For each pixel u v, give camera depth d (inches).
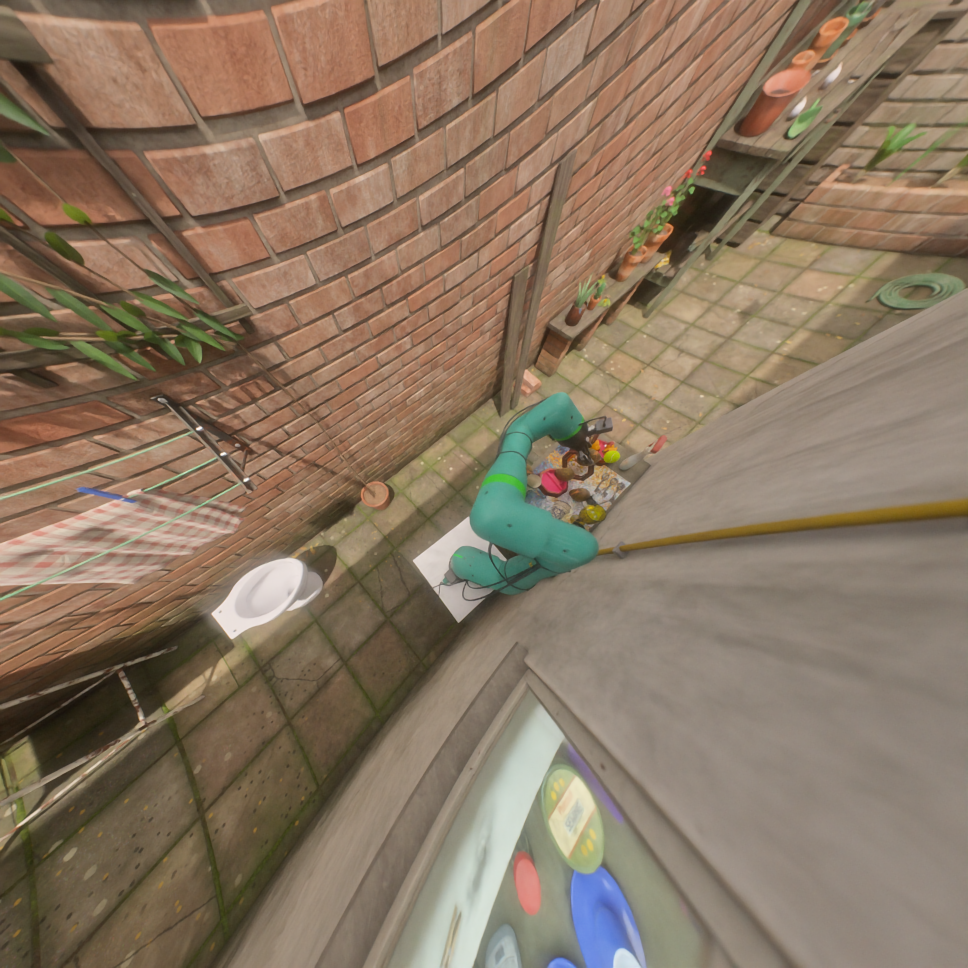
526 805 23.99
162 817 55.98
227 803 56.07
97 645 52.50
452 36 31.99
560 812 27.96
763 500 20.77
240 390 34.87
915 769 9.56
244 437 39.52
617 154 61.35
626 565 26.43
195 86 23.56
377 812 31.88
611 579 26.48
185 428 34.18
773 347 107.77
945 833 8.89
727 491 24.63
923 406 20.14
